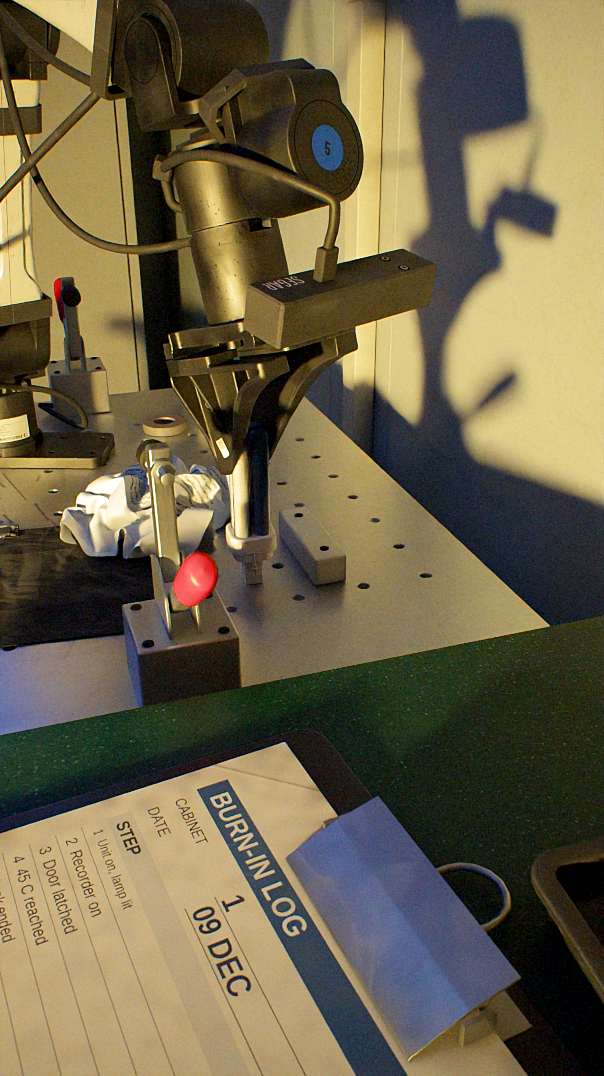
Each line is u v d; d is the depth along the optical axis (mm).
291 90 482
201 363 579
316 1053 279
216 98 508
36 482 855
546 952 315
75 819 366
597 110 658
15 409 872
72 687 571
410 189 959
